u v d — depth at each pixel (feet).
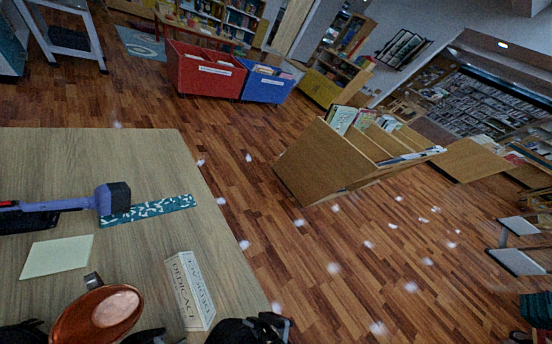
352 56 10.094
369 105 16.212
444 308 4.444
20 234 1.079
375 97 15.677
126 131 1.911
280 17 19.798
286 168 5.134
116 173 1.552
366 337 3.376
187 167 1.868
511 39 9.811
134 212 1.372
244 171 5.276
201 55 6.759
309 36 18.296
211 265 1.324
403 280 4.591
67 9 4.506
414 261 5.197
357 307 3.703
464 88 22.765
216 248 1.419
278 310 3.175
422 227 6.532
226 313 1.165
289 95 11.457
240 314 1.187
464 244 6.738
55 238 1.122
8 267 0.974
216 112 6.970
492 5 10.012
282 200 5.017
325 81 10.780
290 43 19.028
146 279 1.141
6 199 1.169
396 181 8.376
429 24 12.073
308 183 4.593
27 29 5.766
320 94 11.261
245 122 7.224
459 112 23.410
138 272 1.151
